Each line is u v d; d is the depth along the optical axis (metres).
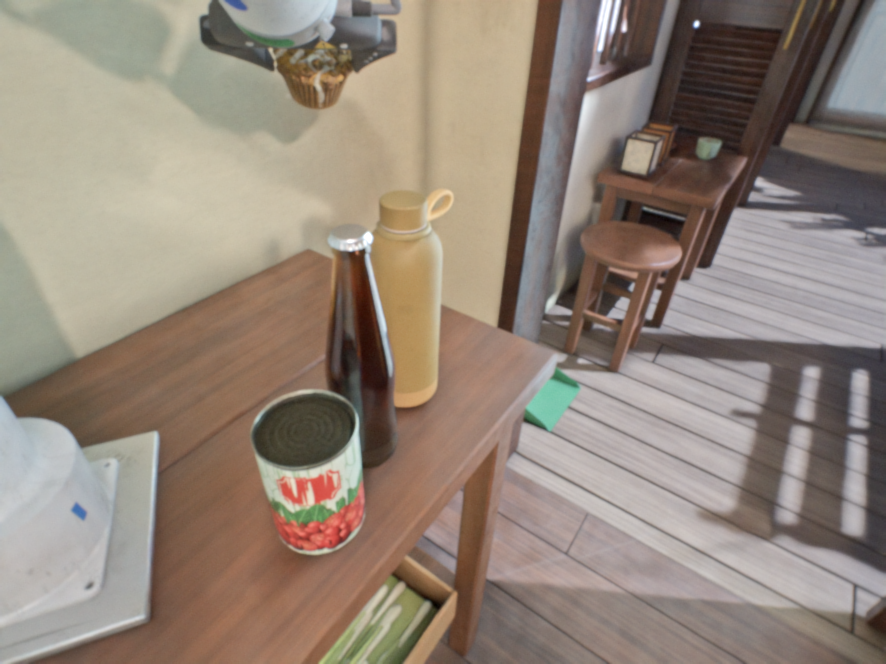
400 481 0.458
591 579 1.204
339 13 0.368
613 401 1.693
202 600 0.370
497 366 0.591
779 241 2.710
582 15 0.797
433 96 0.935
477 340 0.629
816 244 2.694
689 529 1.317
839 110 4.709
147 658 0.339
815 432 1.606
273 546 0.405
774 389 1.763
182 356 0.589
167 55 0.557
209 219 0.673
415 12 0.843
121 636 0.349
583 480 1.432
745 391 1.751
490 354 0.608
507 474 1.441
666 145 1.869
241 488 0.448
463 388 0.559
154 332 0.624
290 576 0.386
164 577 0.383
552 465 1.471
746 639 1.108
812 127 4.658
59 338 0.574
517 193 0.918
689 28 2.036
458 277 1.115
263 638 0.351
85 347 0.602
